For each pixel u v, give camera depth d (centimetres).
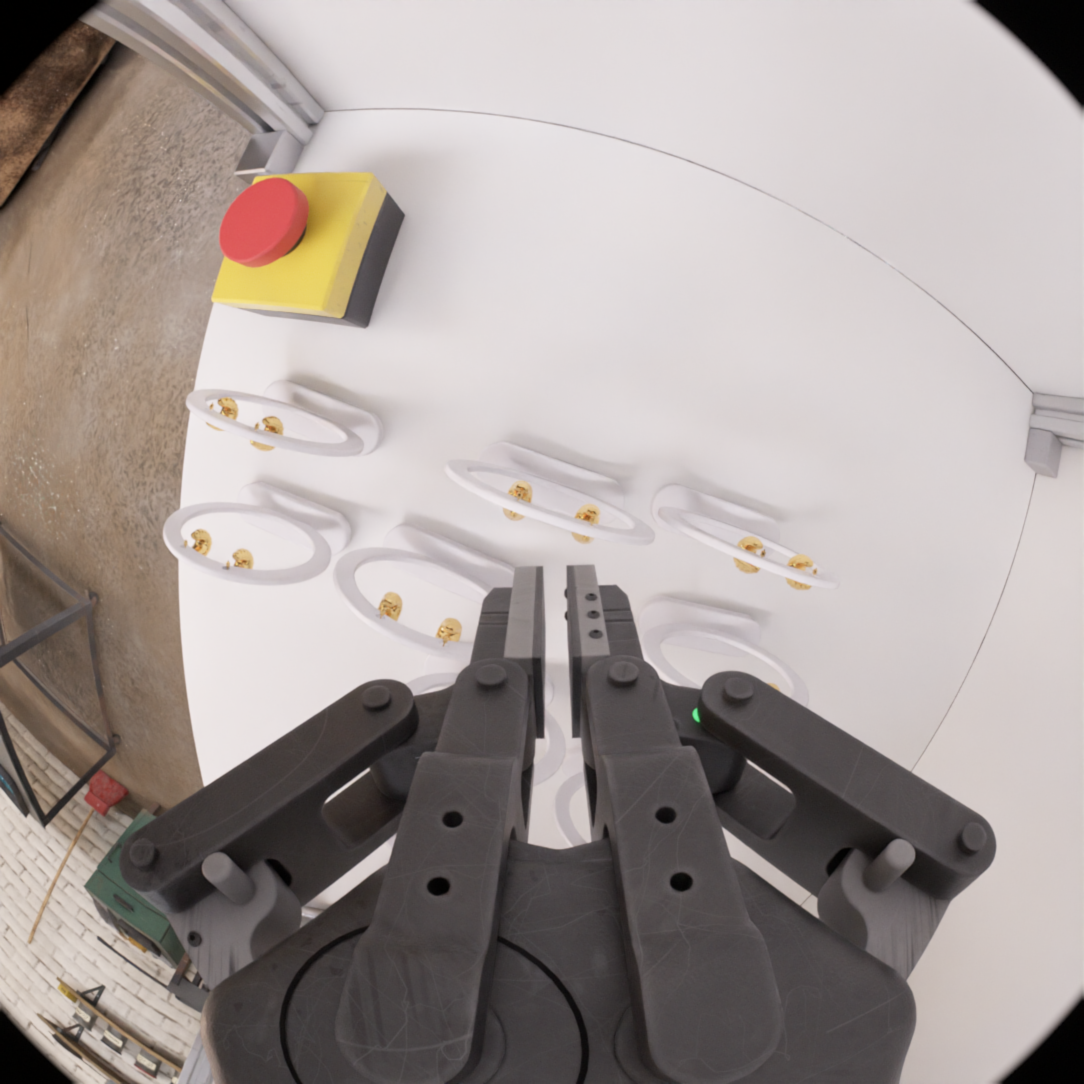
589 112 16.4
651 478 23.6
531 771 8.2
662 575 24.9
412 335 21.8
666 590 25.2
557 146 18.6
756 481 23.4
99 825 147.0
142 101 67.8
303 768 5.9
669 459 23.3
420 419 23.0
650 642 21.5
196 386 22.4
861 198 14.7
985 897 14.7
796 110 10.8
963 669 26.6
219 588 25.9
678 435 22.9
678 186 19.1
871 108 8.2
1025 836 14.2
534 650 8.5
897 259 18.2
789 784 5.7
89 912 95.4
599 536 15.3
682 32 8.6
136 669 134.5
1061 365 14.1
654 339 21.6
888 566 24.5
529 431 23.1
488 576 24.3
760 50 8.1
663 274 20.7
